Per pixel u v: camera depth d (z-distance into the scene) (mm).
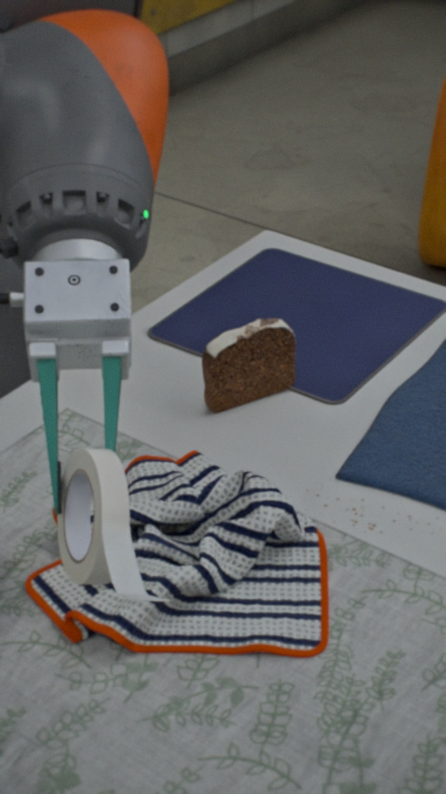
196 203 3541
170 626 1150
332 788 1007
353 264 1699
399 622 1154
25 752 1040
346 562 1220
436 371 1479
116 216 877
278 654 1119
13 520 1277
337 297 1624
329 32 4660
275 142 3870
